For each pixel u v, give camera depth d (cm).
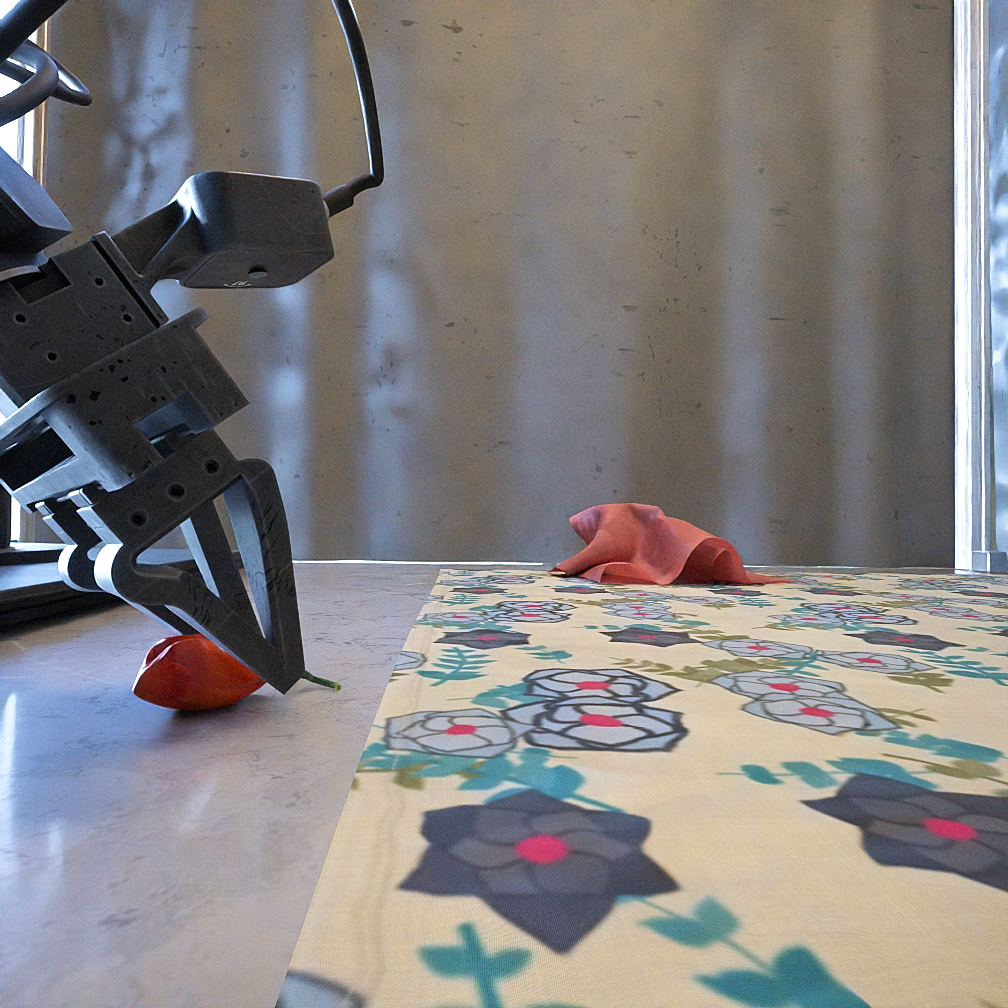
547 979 9.5
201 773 17.0
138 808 15.0
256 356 92.3
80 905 11.3
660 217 94.7
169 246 21.3
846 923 11.0
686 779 16.9
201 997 9.2
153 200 90.8
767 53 96.2
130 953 10.1
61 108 90.8
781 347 94.8
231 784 16.4
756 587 64.2
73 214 91.1
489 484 94.3
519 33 95.7
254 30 92.9
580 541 92.6
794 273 95.5
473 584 63.1
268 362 92.3
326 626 39.2
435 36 93.8
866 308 95.6
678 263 95.5
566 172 94.5
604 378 93.0
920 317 97.5
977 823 14.7
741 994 9.3
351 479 93.4
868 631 39.8
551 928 10.7
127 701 23.3
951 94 98.1
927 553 96.9
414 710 22.5
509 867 12.6
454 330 93.3
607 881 12.1
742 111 96.7
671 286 95.1
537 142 95.1
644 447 92.9
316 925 10.7
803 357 95.4
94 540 22.5
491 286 94.8
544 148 95.0
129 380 14.8
